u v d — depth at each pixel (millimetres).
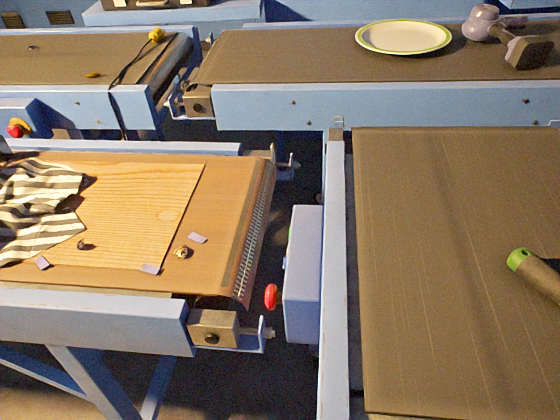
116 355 1464
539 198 667
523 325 503
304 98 1037
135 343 691
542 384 451
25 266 726
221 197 831
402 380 463
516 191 683
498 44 1152
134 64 1220
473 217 645
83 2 3303
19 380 1420
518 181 701
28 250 748
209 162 925
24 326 701
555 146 768
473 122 1028
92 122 1163
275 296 636
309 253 631
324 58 1163
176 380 1381
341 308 533
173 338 663
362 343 499
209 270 691
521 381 454
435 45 1149
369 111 1040
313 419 1261
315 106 1048
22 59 1306
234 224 770
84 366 793
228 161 923
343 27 1336
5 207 786
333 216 662
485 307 525
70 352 751
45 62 1275
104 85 1115
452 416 432
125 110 1123
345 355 485
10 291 681
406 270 577
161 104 2872
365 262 592
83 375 812
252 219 788
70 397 1363
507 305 525
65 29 1490
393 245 613
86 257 728
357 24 1346
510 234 614
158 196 842
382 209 672
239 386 1351
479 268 571
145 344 689
